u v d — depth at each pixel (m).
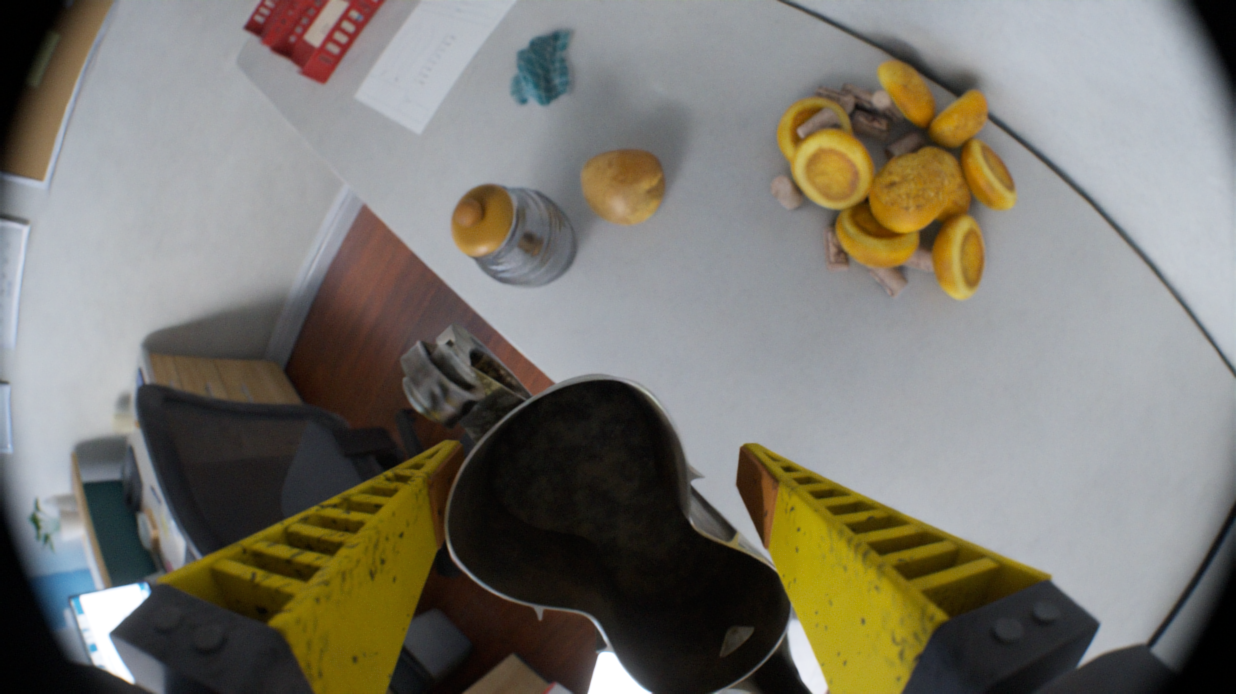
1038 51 0.270
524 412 0.162
